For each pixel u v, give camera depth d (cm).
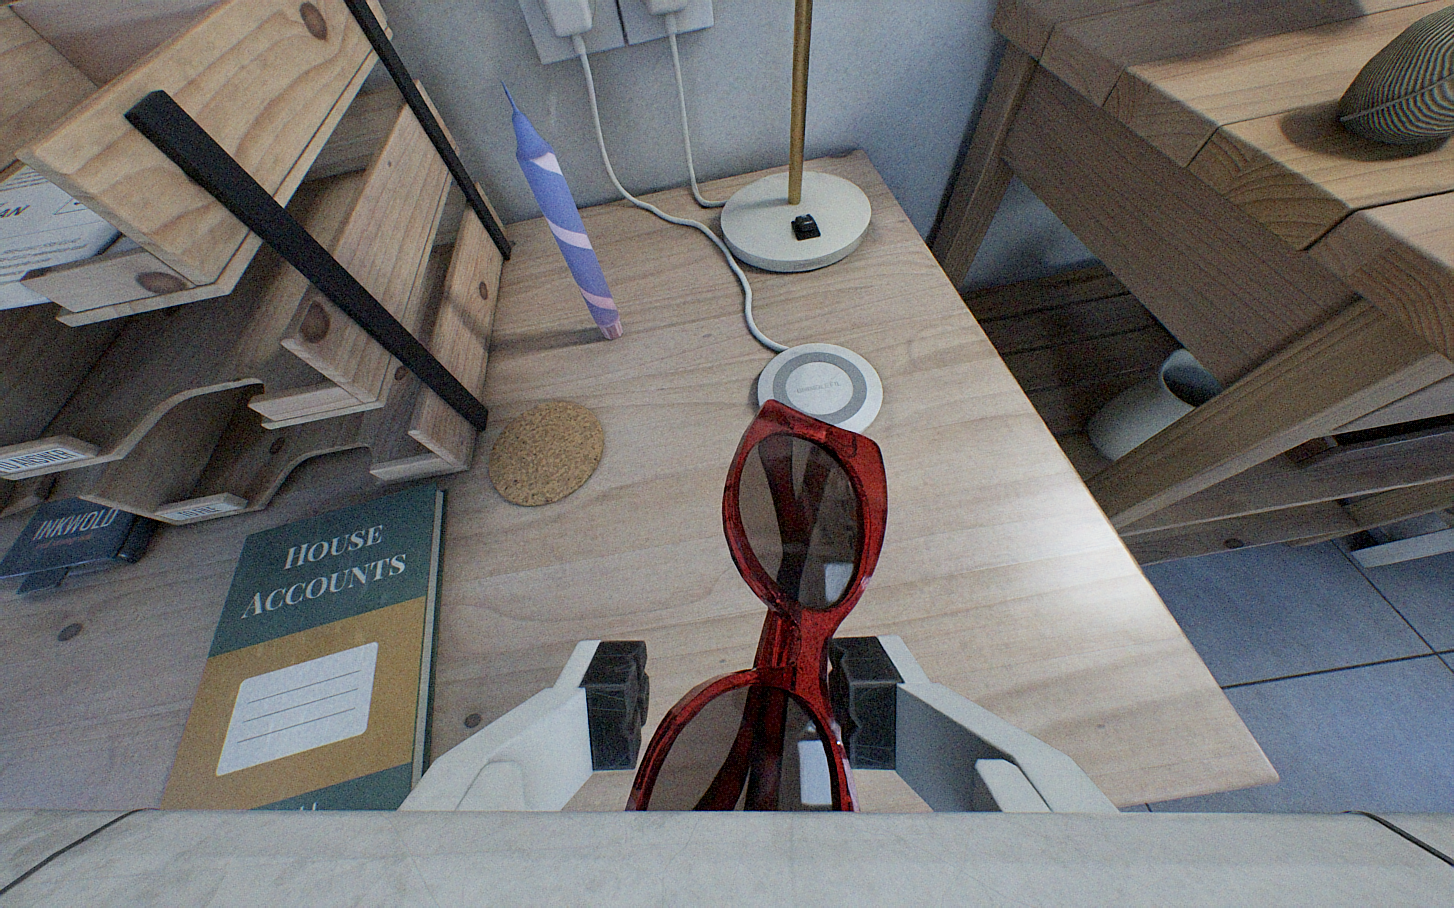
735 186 51.6
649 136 49.3
